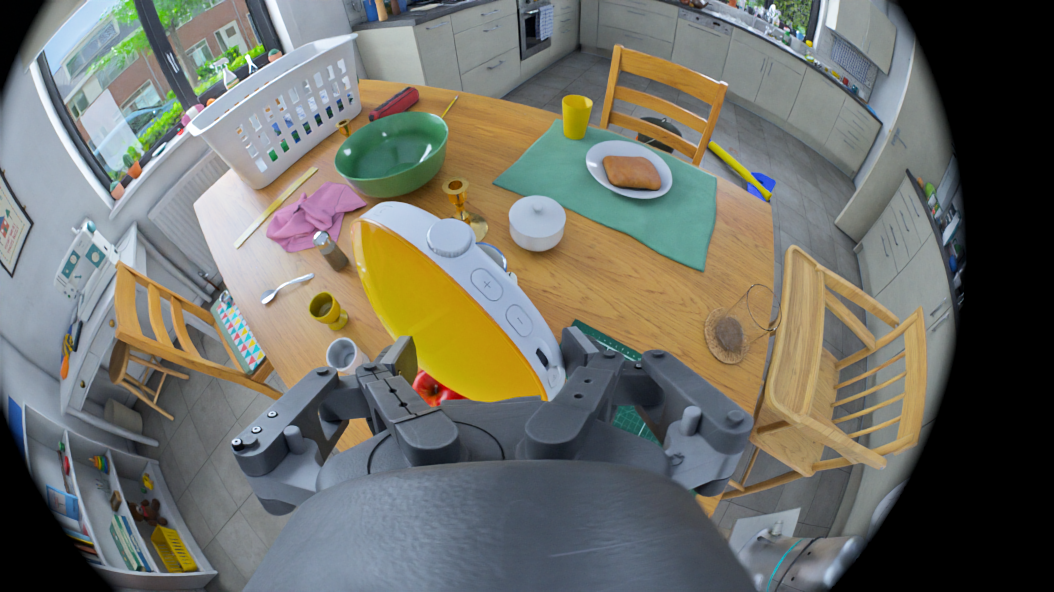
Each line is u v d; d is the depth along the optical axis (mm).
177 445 899
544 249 478
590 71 2653
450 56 1640
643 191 549
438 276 119
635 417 327
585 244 506
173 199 1062
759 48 1548
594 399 69
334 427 94
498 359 122
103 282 631
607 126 979
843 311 312
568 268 483
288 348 451
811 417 235
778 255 1164
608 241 503
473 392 153
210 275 1407
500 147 700
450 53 1626
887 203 605
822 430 188
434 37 1464
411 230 130
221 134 554
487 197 602
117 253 739
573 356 126
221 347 1276
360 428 366
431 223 131
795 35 1349
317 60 676
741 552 177
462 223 128
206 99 1141
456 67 1730
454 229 126
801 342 313
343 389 99
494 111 812
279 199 705
